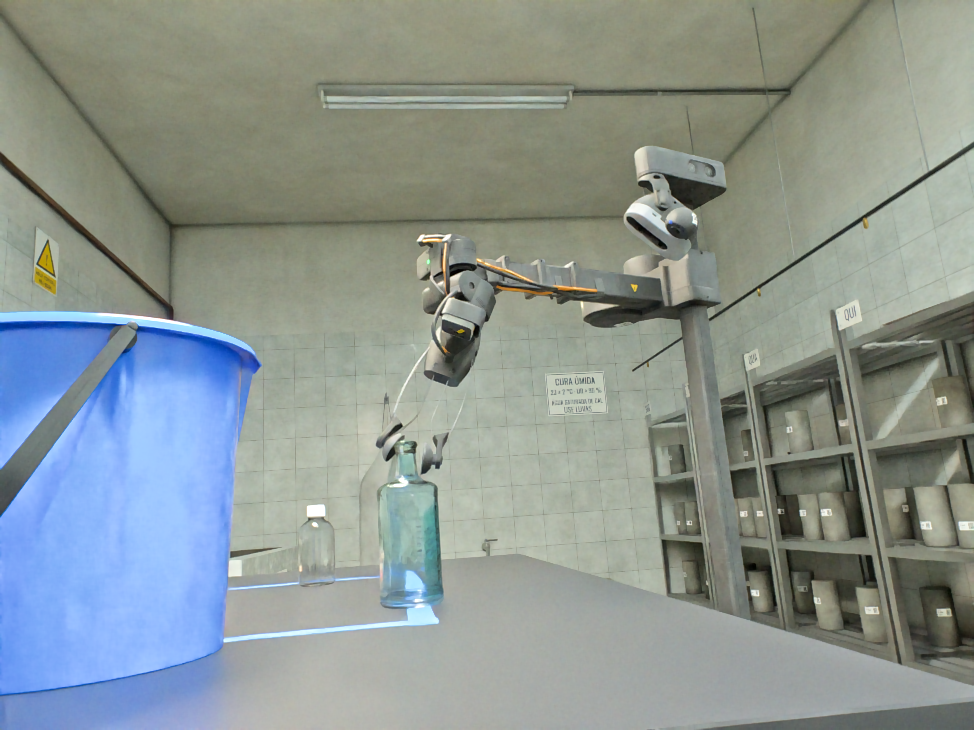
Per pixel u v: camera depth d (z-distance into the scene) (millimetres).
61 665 500
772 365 3995
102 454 531
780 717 319
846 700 337
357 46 3136
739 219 4302
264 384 4639
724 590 1168
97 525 522
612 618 626
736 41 3290
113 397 541
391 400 4705
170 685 479
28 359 526
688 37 3236
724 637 507
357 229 4936
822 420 3547
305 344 4724
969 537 2216
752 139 4110
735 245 4366
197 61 3166
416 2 2897
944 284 2728
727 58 3411
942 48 2696
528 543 4602
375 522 4429
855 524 3085
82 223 3443
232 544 4409
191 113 3549
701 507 3979
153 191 4316
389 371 4745
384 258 4912
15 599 500
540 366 4865
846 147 3273
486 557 1657
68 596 508
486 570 1267
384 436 874
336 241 4901
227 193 4402
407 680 440
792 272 3753
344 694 416
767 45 3337
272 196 4481
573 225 5118
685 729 313
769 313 4001
